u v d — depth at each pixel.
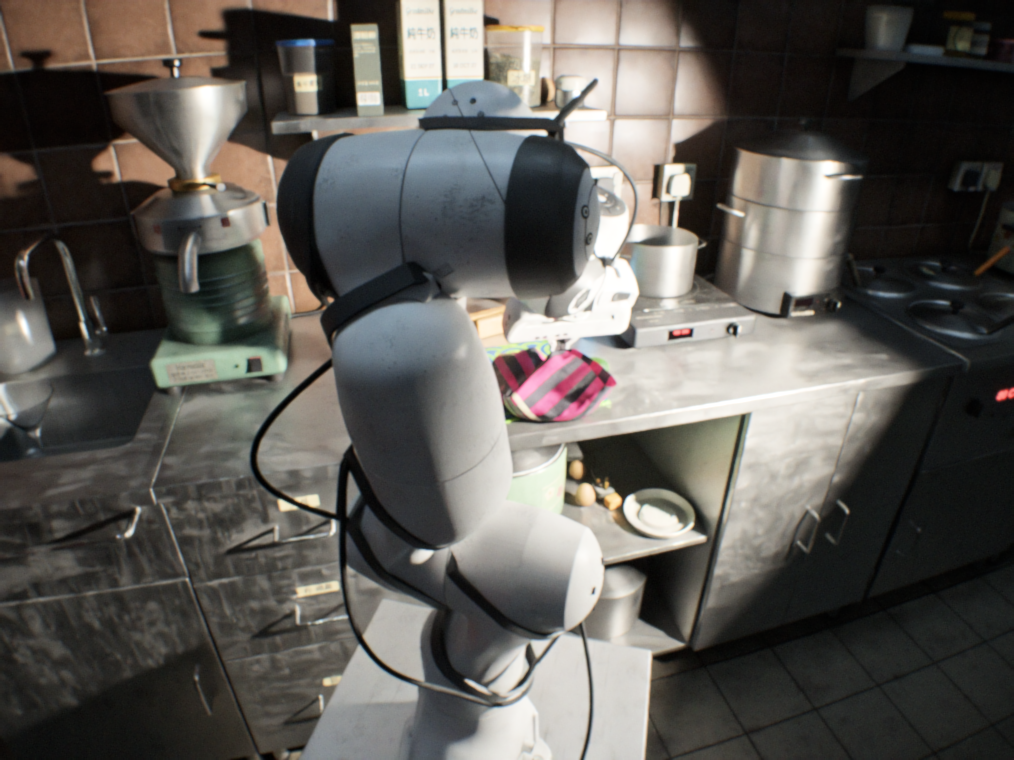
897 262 1.813
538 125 0.413
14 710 1.021
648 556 1.652
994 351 1.275
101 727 1.093
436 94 1.196
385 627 0.903
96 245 1.260
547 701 0.797
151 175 1.229
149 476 0.899
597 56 1.357
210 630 1.050
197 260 1.056
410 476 0.405
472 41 1.162
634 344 1.246
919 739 1.335
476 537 0.538
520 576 0.518
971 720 1.365
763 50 1.447
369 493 0.463
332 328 0.381
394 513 0.454
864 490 1.363
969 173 1.715
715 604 1.404
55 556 0.903
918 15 1.503
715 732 1.386
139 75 1.141
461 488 0.425
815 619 1.667
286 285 1.412
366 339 0.363
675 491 1.461
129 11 1.086
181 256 0.964
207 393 1.117
